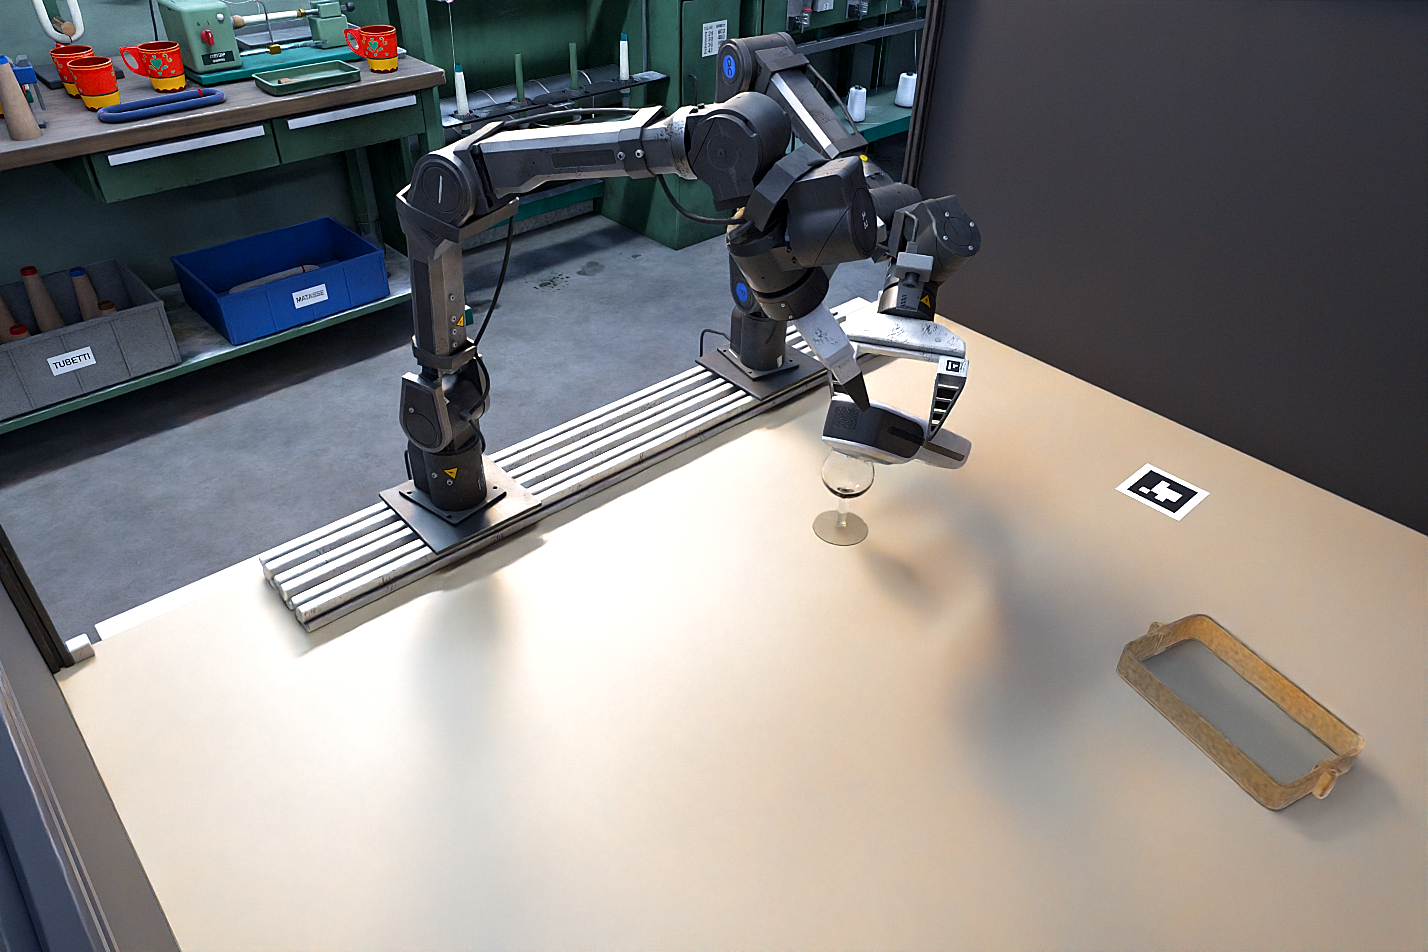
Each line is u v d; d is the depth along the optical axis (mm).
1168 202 1270
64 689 948
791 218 746
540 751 903
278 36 2973
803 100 1141
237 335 2794
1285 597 1095
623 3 3559
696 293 3607
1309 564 1142
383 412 2918
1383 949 771
